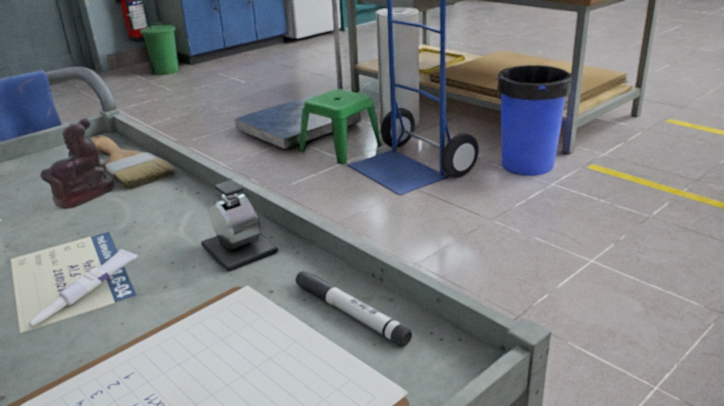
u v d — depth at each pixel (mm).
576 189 2603
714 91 3600
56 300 586
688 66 4060
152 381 497
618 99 3087
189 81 4354
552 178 2706
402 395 470
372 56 4692
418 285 562
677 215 2370
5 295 621
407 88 2804
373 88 3985
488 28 5318
